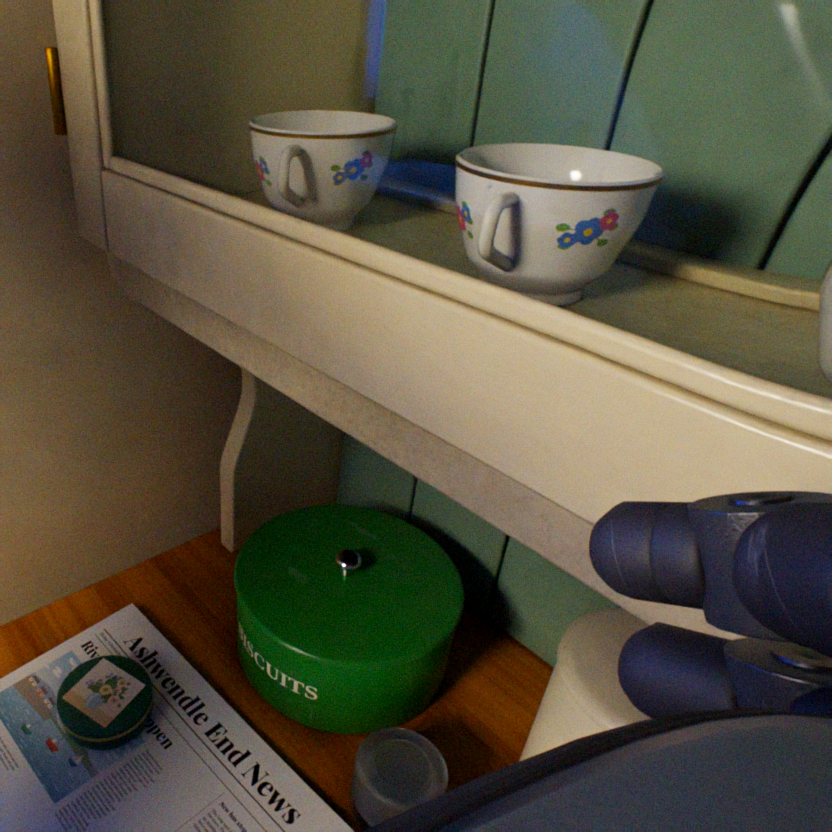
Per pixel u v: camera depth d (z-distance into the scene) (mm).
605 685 390
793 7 339
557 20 414
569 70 417
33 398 583
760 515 82
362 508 626
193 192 347
